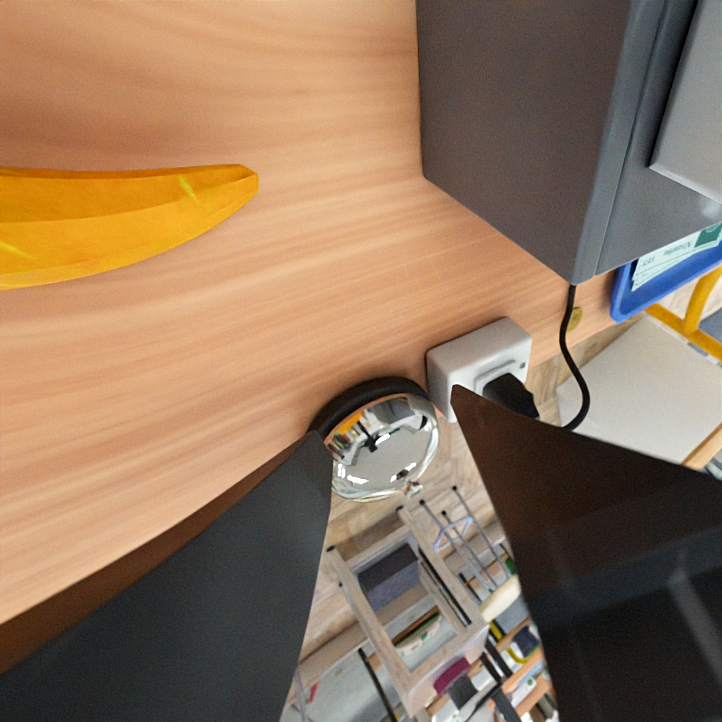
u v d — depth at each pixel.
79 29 0.136
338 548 2.103
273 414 0.243
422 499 2.359
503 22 0.141
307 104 0.167
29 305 0.159
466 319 0.302
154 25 0.139
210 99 0.150
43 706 0.057
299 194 0.185
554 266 0.170
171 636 0.065
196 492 0.240
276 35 0.152
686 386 2.548
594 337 2.567
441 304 0.278
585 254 0.158
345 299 0.230
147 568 0.065
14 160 0.142
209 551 0.072
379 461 0.258
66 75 0.138
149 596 0.063
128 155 0.148
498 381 0.303
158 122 0.147
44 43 0.135
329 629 2.559
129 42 0.139
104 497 0.212
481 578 2.155
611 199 0.149
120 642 0.061
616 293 0.392
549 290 0.347
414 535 2.143
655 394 2.542
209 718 0.070
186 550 0.068
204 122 0.152
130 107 0.143
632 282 0.425
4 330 0.160
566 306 0.378
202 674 0.069
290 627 0.085
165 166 0.153
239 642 0.074
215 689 0.070
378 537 2.293
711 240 0.479
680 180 0.141
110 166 0.148
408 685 1.717
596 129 0.132
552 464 0.058
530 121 0.150
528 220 0.171
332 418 0.258
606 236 0.162
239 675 0.074
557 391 2.638
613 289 0.404
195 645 0.068
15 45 0.134
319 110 0.171
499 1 0.139
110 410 0.189
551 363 2.409
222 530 0.075
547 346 0.397
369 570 2.072
